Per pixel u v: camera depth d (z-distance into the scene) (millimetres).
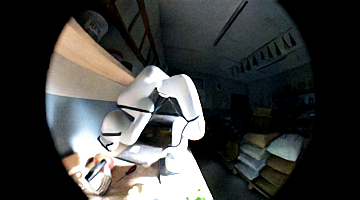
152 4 686
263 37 1040
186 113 254
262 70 2284
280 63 1503
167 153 380
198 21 1166
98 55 158
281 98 1921
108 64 220
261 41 1165
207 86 3562
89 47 115
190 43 1804
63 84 123
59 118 99
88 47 113
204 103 3451
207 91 3537
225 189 697
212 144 2369
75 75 180
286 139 469
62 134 98
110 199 87
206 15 1014
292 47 728
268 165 546
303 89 856
